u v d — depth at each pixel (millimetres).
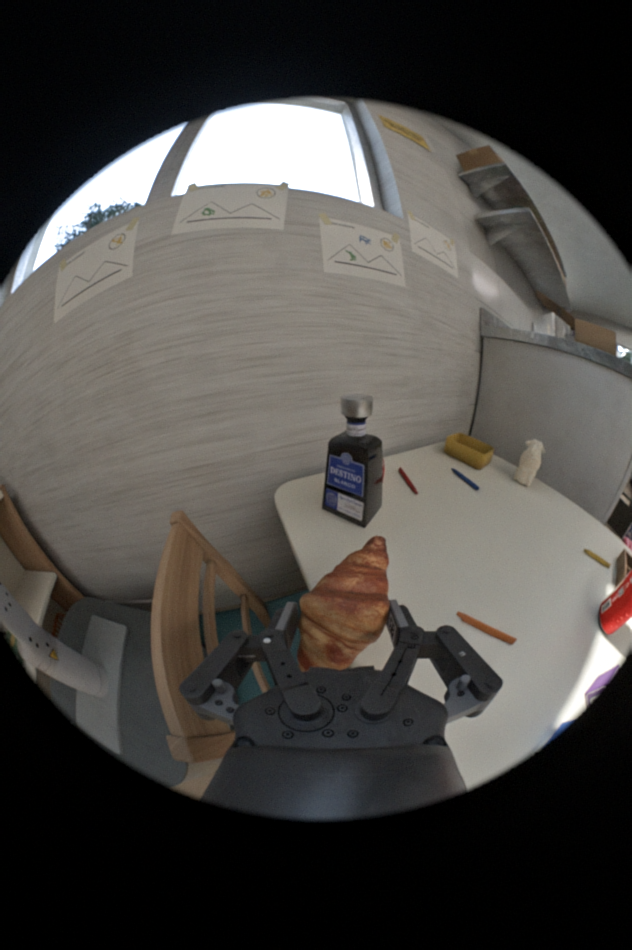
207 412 335
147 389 269
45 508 194
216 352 297
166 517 376
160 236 139
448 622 149
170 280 200
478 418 631
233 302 268
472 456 414
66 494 231
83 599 216
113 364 217
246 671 72
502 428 543
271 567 568
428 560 229
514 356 423
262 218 195
